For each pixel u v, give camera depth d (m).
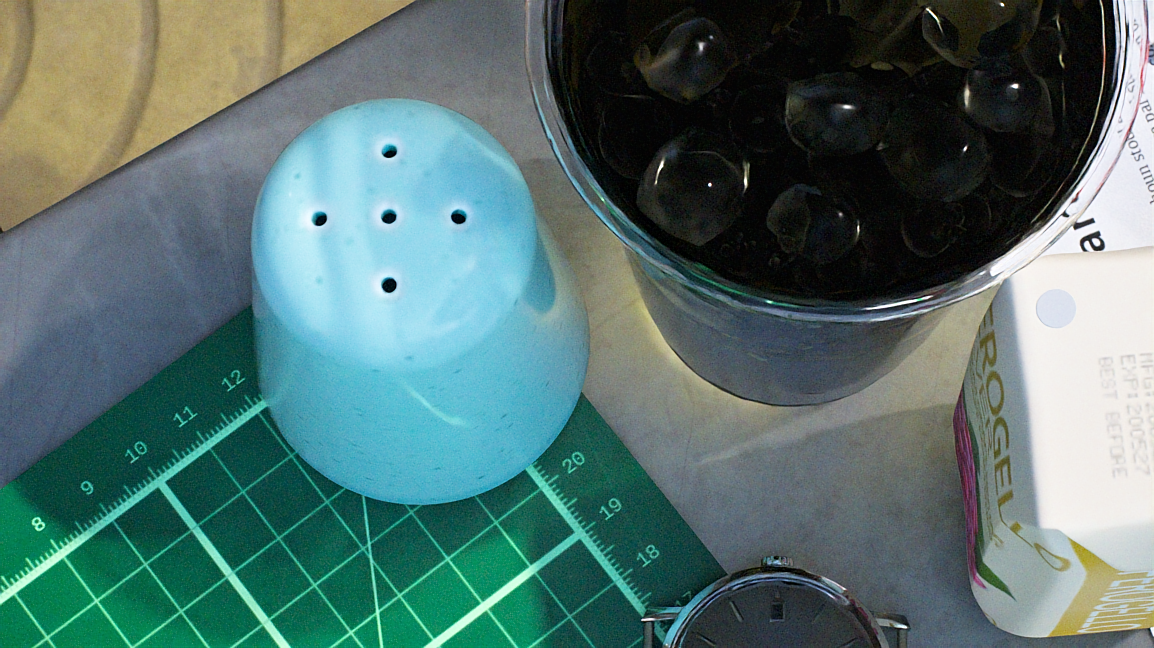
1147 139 0.552
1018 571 0.473
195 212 0.552
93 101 1.440
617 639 0.530
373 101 0.476
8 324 0.548
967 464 0.501
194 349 0.544
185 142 0.556
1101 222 0.548
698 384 0.543
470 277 0.465
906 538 0.536
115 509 0.537
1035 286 0.441
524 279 0.472
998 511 0.451
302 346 0.474
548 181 0.552
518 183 0.473
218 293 0.549
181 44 1.446
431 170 0.468
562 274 0.505
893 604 0.534
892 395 0.542
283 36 1.446
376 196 0.466
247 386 0.542
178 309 0.548
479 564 0.534
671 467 0.540
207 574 0.534
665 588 0.532
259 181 0.553
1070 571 0.446
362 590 0.533
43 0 1.452
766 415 0.542
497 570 0.534
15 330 0.548
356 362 0.469
